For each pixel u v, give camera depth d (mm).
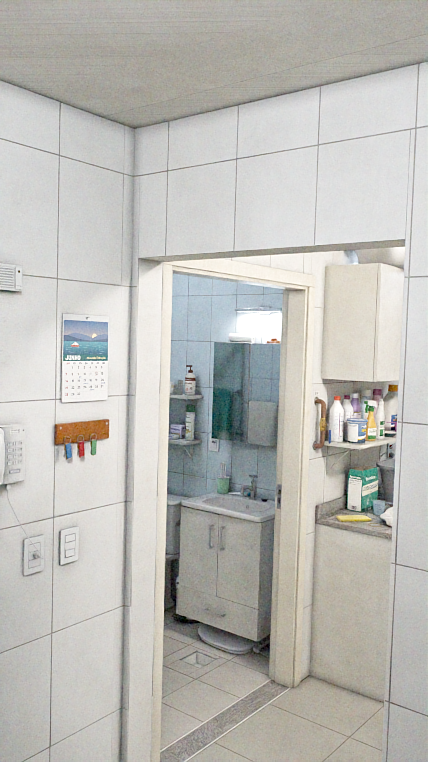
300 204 2128
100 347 2475
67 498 2406
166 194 2465
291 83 2059
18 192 2176
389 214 1950
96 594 2542
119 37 1779
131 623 2653
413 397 1922
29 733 2340
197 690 3635
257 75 2006
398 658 1973
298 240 2136
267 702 3535
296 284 3468
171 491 4836
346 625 3685
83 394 2425
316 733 3267
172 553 4612
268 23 1677
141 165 2536
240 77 2025
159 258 2558
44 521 2335
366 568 3603
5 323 2168
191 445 4705
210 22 1680
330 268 3681
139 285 2576
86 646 2519
